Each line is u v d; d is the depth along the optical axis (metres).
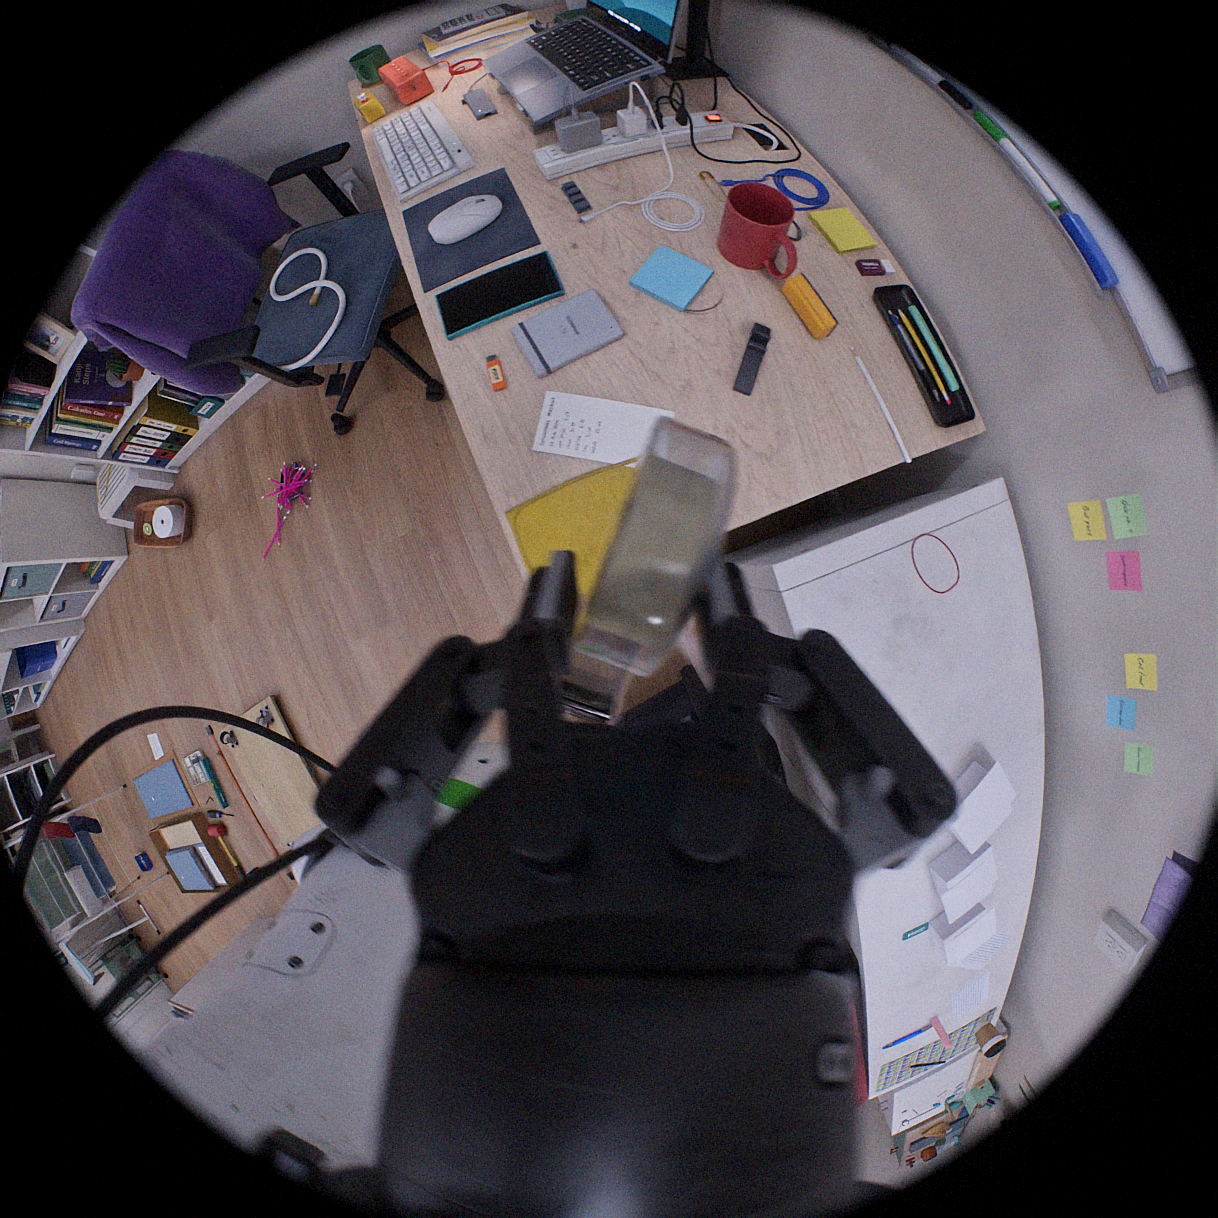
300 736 1.393
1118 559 0.268
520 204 0.471
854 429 0.483
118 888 1.776
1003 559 0.478
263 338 0.797
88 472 1.086
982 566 0.482
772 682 0.113
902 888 0.537
